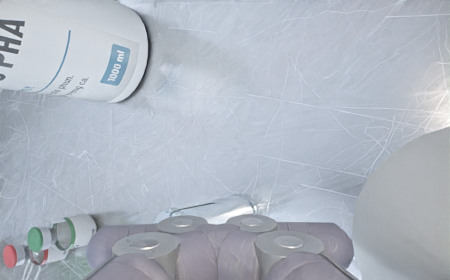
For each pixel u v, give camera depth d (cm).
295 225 12.9
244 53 25.1
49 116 39.7
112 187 33.7
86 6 25.7
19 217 43.9
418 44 19.0
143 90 31.1
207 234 12.1
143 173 31.2
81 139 36.4
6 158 45.7
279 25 23.6
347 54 21.1
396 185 17.6
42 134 40.6
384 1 19.9
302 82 22.7
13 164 44.6
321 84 22.0
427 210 15.2
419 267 14.7
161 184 30.0
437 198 15.1
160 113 29.9
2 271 46.7
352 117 21.0
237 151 25.5
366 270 19.4
